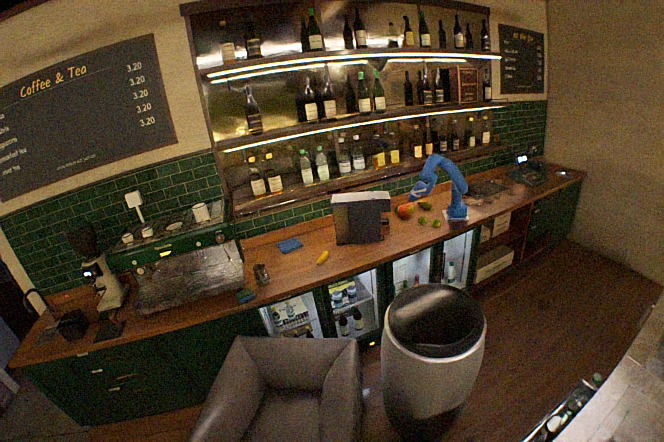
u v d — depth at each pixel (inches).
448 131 88.26
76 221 55.76
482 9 75.51
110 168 55.70
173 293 55.88
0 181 43.46
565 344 64.79
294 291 58.73
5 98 38.41
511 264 98.03
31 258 52.60
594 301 75.20
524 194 85.03
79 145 50.54
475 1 73.83
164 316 53.32
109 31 44.68
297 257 69.96
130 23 45.97
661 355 29.06
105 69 47.37
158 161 60.01
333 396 41.64
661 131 60.98
